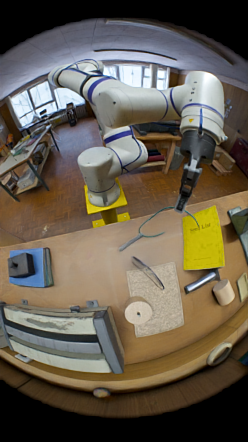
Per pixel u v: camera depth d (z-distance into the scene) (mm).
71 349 146
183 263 358
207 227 326
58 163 2141
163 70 1946
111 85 135
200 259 308
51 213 1552
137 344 231
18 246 410
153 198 1580
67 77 164
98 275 359
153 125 1066
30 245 413
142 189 1661
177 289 316
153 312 287
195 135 150
